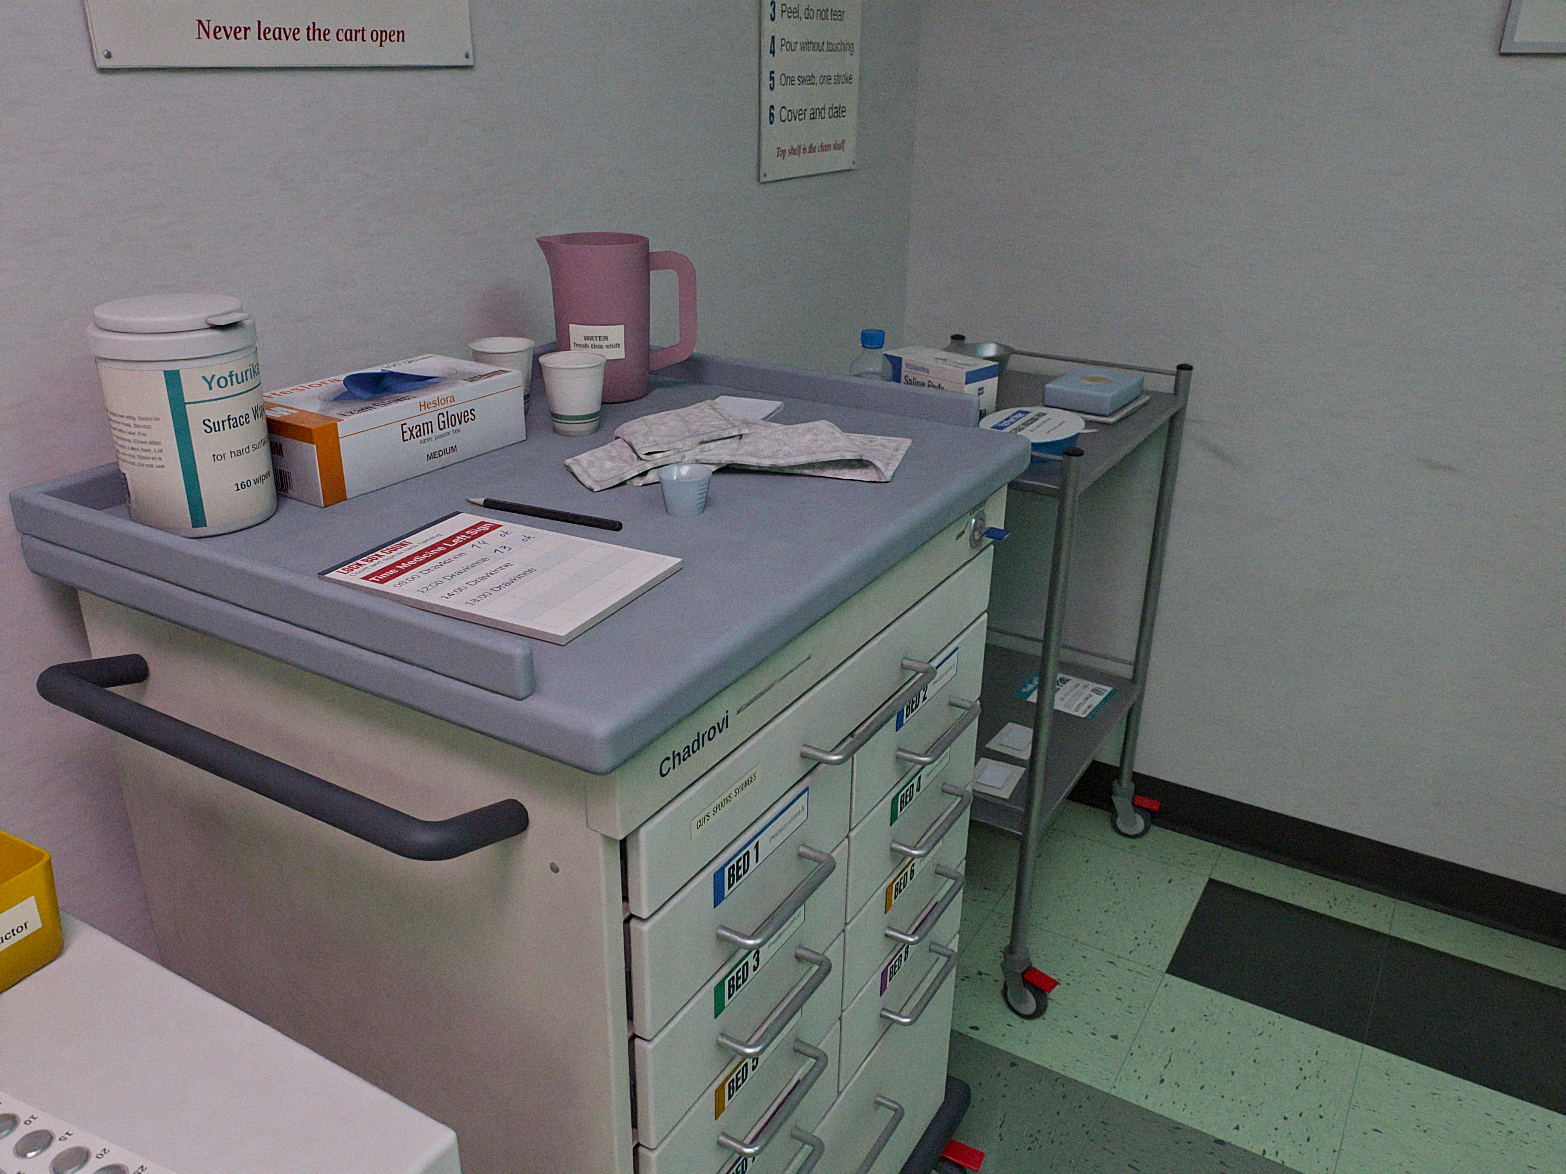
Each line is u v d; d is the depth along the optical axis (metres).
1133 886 2.279
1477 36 1.780
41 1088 0.710
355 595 0.790
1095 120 2.084
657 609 0.854
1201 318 2.103
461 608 0.831
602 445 1.200
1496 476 1.955
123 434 0.930
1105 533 2.320
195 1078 0.718
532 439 1.215
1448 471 1.988
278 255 1.168
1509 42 1.754
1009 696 2.245
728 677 0.818
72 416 1.033
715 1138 0.991
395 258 1.289
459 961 0.910
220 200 1.105
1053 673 1.736
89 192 1.005
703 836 0.865
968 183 2.231
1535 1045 1.927
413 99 1.264
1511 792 2.103
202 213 1.093
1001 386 2.124
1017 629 2.483
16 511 0.963
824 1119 1.203
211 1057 0.733
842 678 1.011
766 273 1.917
